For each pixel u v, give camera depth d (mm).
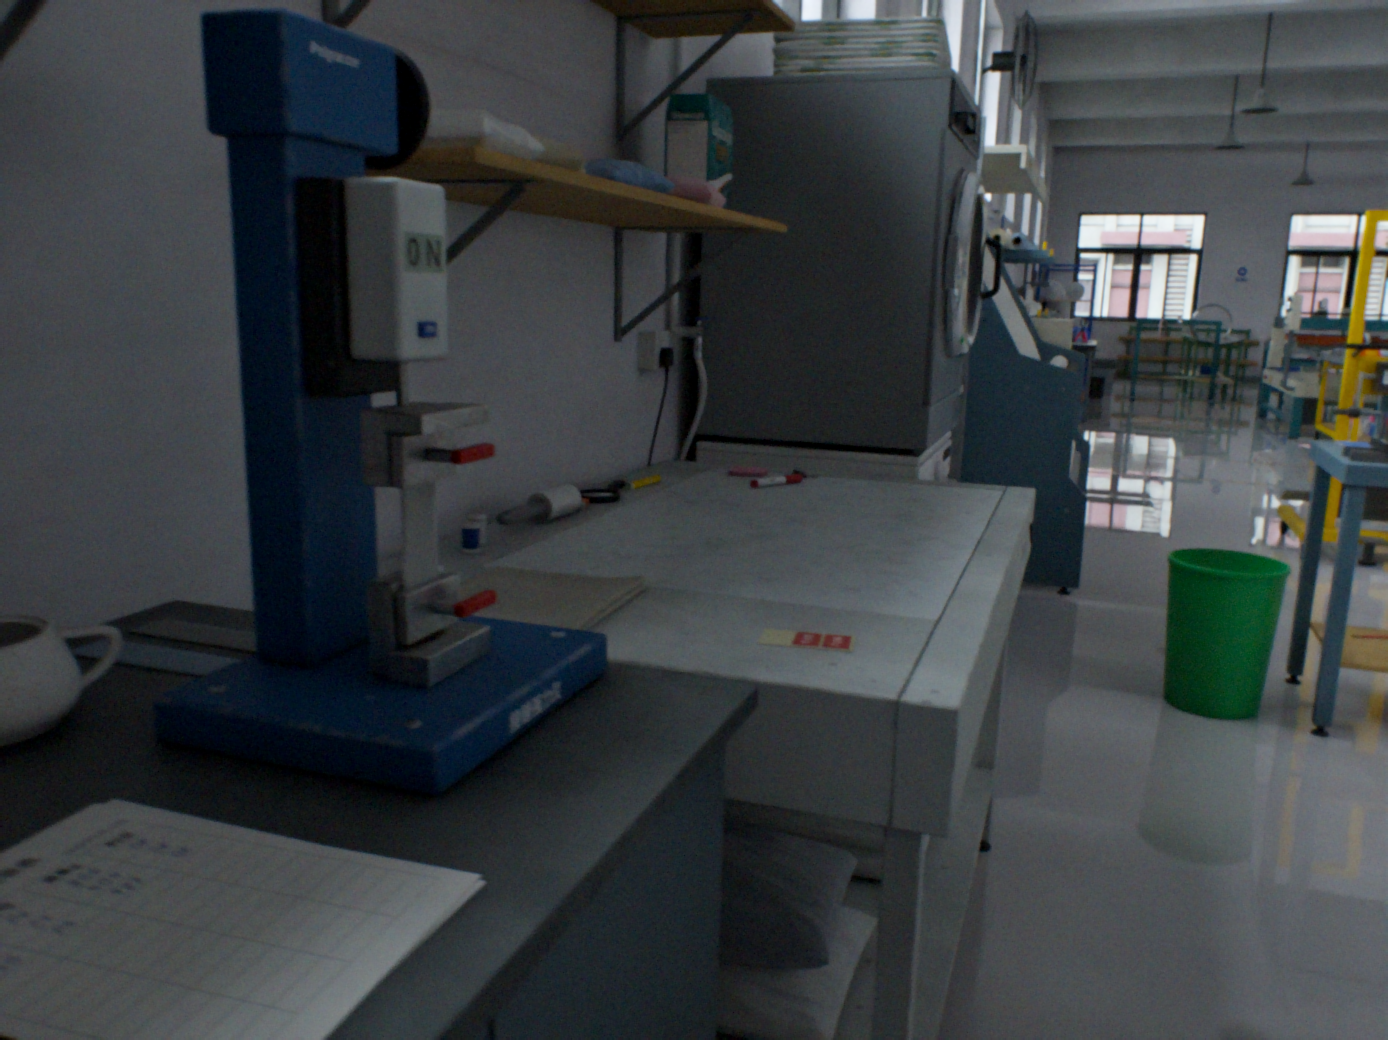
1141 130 16570
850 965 1641
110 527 1185
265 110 841
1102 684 3607
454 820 764
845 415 2619
